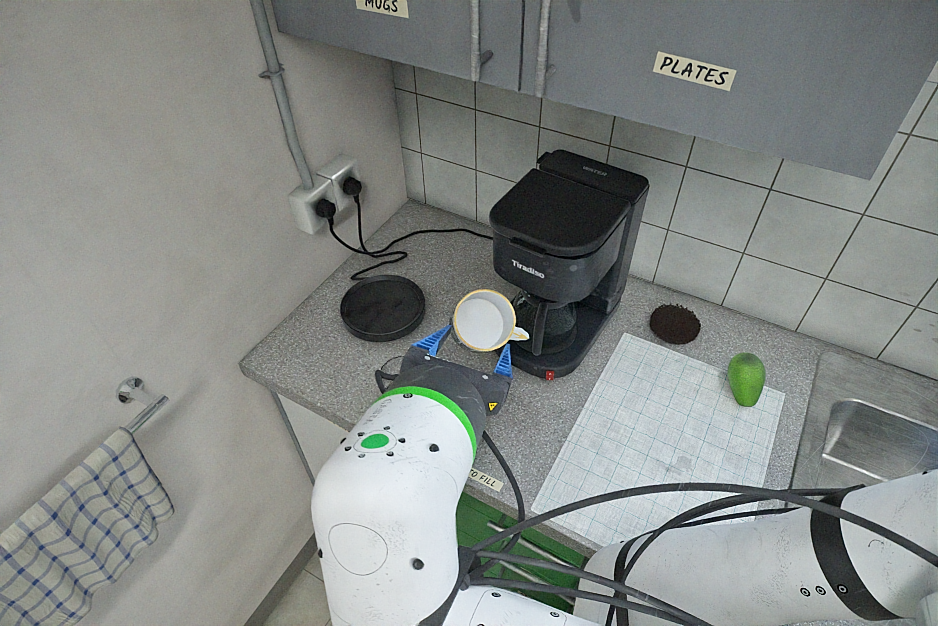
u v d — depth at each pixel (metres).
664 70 0.707
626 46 0.712
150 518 1.054
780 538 0.552
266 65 1.011
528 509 0.986
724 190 1.109
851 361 1.174
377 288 1.319
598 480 1.017
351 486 0.398
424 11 0.818
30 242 0.778
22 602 0.871
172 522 1.219
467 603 0.453
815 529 0.523
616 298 1.213
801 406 1.111
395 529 0.400
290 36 1.034
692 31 0.665
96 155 0.813
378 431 0.447
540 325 1.052
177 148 0.918
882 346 1.154
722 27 0.647
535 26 0.753
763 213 1.100
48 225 0.790
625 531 0.957
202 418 1.186
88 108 0.781
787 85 0.652
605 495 0.442
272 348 1.229
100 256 0.871
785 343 1.213
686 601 0.617
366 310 1.275
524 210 0.982
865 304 1.115
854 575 0.488
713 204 1.139
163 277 0.982
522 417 1.106
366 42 0.903
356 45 0.916
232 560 1.463
